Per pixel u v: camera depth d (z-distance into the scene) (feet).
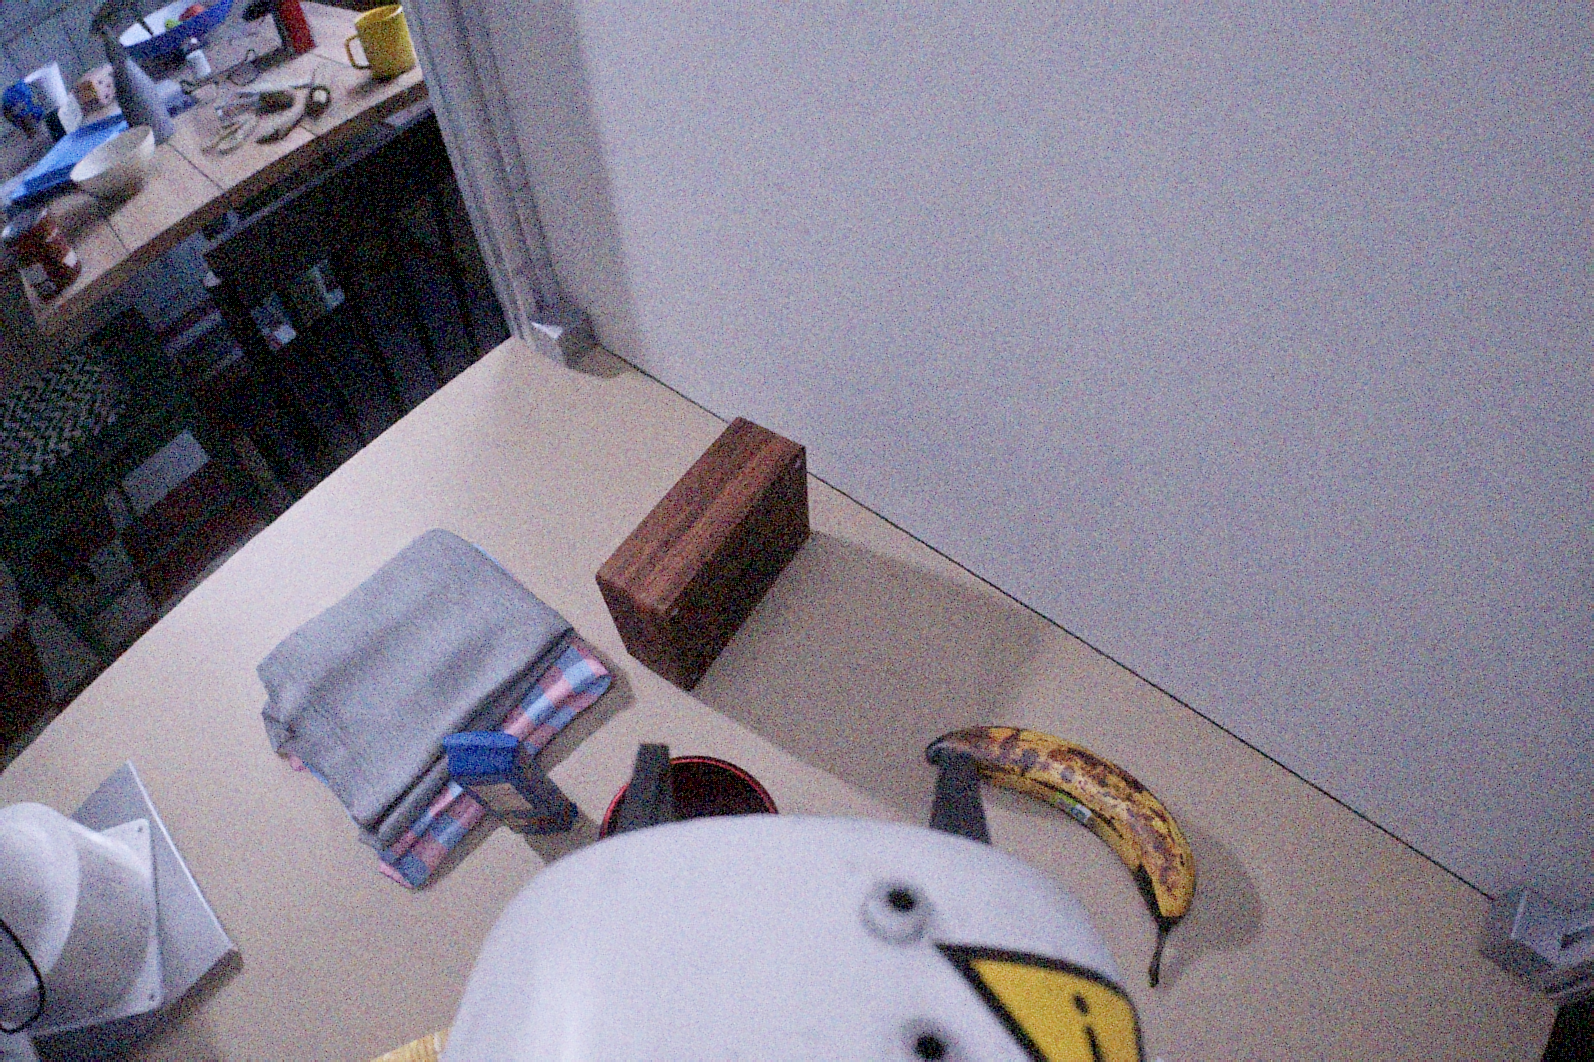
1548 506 0.812
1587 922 1.039
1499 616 0.950
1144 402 1.199
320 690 1.608
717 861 0.249
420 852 1.440
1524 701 0.986
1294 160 0.813
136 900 1.283
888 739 1.590
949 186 1.183
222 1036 1.218
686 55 1.345
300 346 3.991
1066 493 1.448
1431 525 0.961
